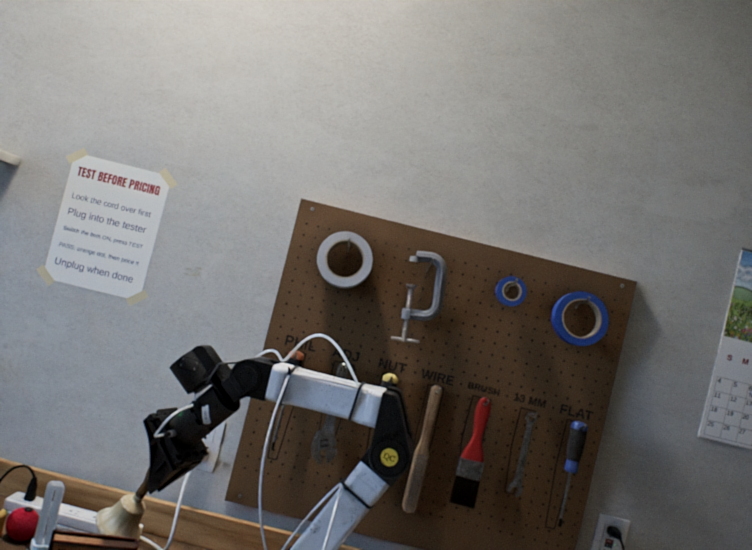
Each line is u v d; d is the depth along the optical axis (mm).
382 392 1081
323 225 1519
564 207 1551
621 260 1549
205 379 1124
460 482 1451
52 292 1532
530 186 1552
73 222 1536
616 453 1535
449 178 1550
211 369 1118
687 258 1551
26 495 1402
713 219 1554
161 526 1481
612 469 1534
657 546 1530
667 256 1550
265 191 1544
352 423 1506
